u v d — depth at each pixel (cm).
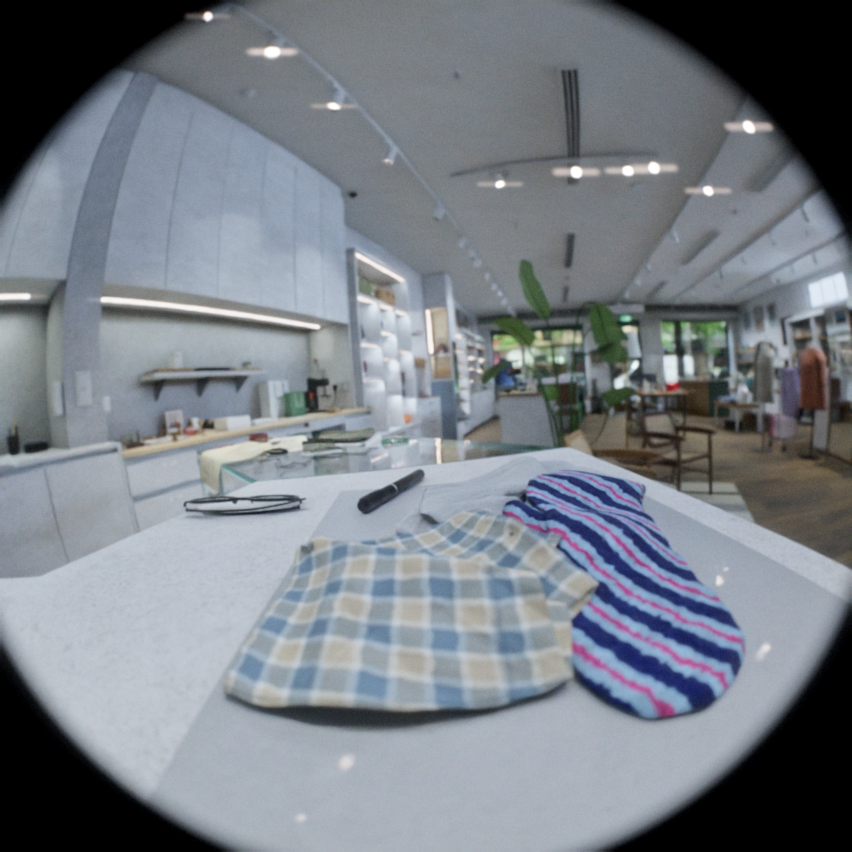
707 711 6.9
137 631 13.9
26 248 71.8
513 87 169.2
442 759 8.2
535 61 138.6
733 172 201.5
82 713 6.5
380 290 425.3
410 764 8.1
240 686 10.7
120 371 163.9
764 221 272.1
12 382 98.0
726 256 433.6
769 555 14.8
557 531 19.9
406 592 15.4
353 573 16.9
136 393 174.8
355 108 187.3
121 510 113.6
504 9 93.3
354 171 279.1
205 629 15.3
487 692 10.6
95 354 116.2
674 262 513.6
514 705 10.4
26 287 85.7
